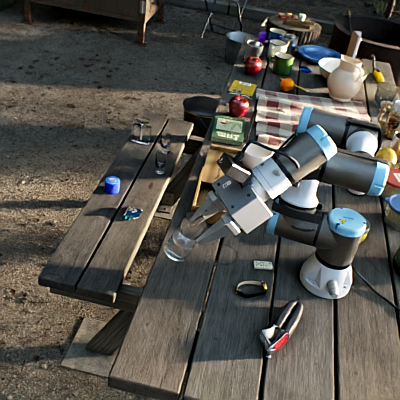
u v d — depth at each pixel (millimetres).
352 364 1156
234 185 925
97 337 1935
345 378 1124
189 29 5045
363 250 1479
